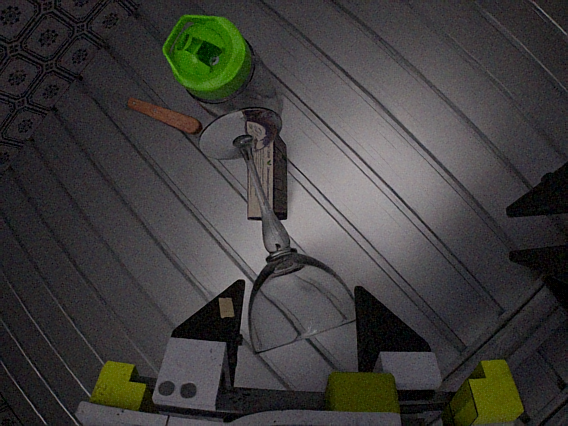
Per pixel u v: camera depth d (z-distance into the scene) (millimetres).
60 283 481
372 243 408
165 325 450
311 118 434
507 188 381
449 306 391
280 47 430
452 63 393
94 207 471
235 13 441
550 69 371
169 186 460
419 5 400
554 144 374
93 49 467
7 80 394
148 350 454
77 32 424
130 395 132
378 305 185
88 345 472
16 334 497
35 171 492
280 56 430
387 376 121
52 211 485
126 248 462
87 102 477
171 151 452
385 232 405
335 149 416
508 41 381
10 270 499
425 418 354
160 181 454
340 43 417
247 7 438
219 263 439
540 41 373
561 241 368
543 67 374
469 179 389
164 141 454
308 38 424
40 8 356
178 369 132
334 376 121
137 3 460
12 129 458
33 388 491
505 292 379
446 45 395
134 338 469
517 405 114
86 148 489
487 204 385
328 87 419
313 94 422
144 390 135
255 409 124
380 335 161
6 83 396
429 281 395
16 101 429
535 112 375
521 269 376
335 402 114
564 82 368
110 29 461
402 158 403
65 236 480
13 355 499
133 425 118
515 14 379
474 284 397
